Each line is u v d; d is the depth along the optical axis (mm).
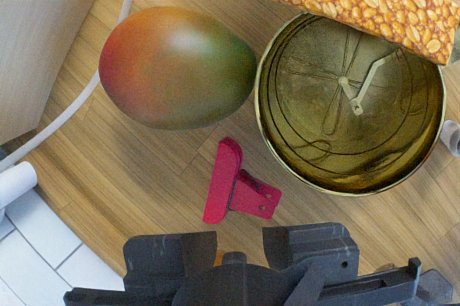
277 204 348
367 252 342
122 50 228
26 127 379
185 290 106
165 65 223
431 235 311
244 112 321
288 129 260
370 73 262
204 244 177
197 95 233
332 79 278
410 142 209
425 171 288
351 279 123
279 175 336
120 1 308
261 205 350
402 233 321
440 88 165
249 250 384
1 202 284
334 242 130
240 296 90
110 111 364
